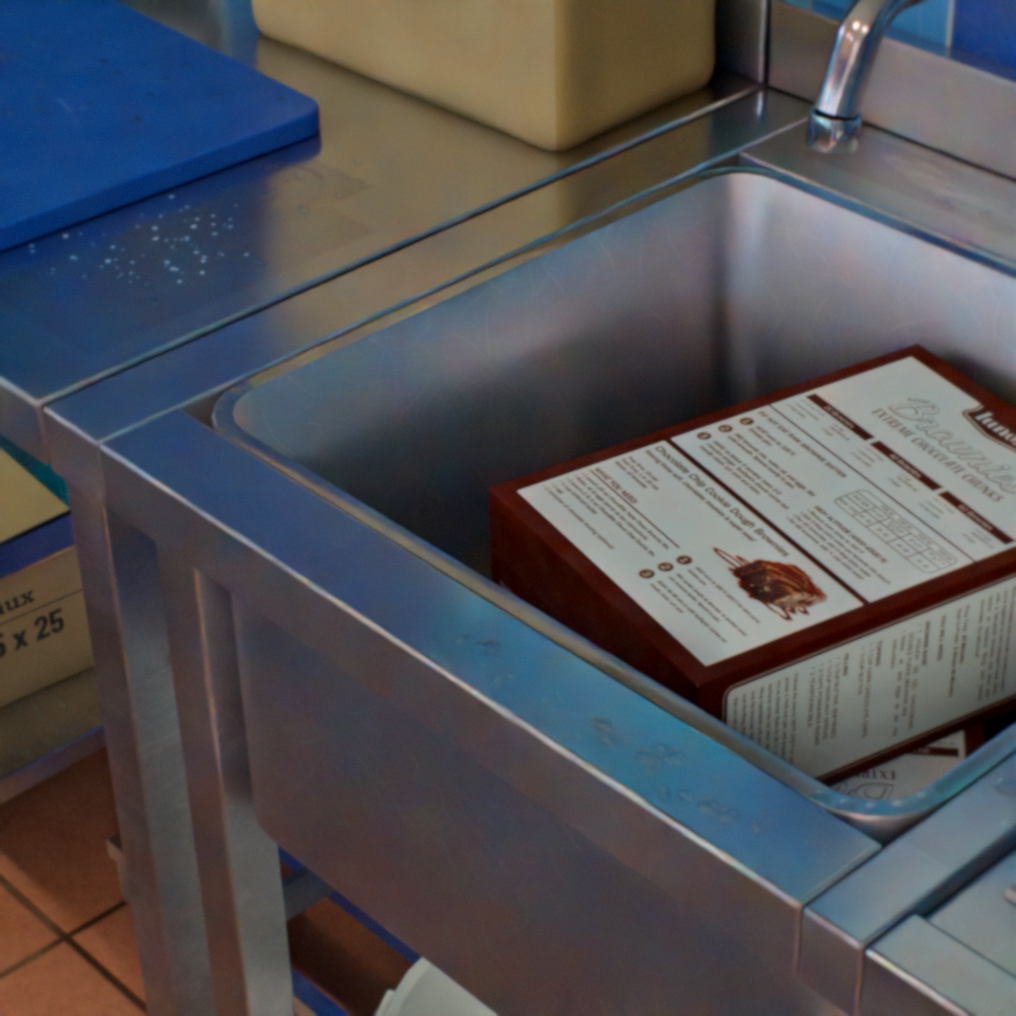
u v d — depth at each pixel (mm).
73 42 1555
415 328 1282
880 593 1151
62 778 2321
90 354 1246
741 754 967
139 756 1396
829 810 939
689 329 1451
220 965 1427
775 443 1265
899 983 863
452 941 1213
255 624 1234
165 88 1490
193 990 1516
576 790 973
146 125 1445
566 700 996
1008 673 1212
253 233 1357
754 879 905
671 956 1064
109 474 1177
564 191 1392
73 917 2158
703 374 1479
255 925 1398
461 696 1011
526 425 1380
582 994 1136
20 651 2088
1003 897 903
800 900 893
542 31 1394
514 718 988
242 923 1389
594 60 1425
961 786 947
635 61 1453
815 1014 1002
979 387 1308
